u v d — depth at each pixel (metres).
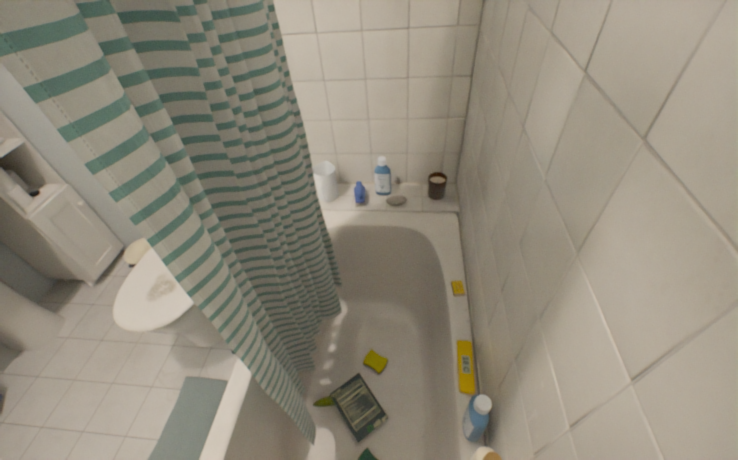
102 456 1.344
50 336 1.724
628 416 0.304
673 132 0.261
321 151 1.446
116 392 1.519
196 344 1.617
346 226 1.371
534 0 0.573
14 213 1.544
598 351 0.355
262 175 0.730
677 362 0.251
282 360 0.956
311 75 1.216
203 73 0.524
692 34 0.246
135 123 0.340
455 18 1.043
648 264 0.284
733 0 0.214
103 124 0.315
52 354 1.675
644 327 0.287
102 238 1.949
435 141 1.355
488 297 0.844
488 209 0.869
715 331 0.221
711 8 0.230
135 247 1.770
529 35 0.594
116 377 1.567
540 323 0.515
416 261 1.402
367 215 1.392
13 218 1.572
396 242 1.386
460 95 1.212
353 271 1.515
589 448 0.367
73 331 1.758
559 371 0.443
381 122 1.320
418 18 1.053
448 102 1.235
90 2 0.331
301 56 1.172
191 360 1.598
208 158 0.574
